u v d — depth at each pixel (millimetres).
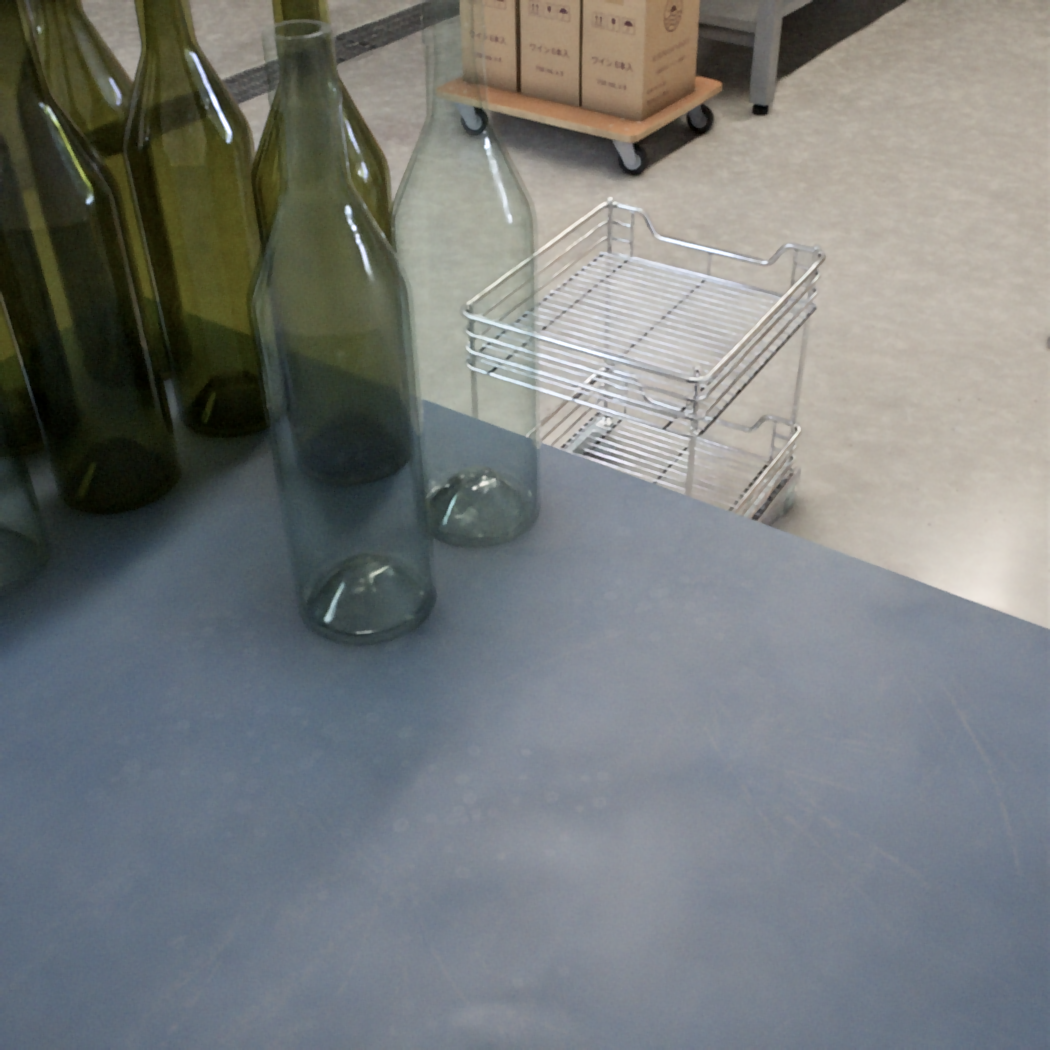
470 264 2784
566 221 2952
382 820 583
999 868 557
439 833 577
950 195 3034
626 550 737
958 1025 499
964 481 2117
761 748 615
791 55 3873
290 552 740
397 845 572
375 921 541
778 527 2027
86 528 761
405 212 3006
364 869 562
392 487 790
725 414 2291
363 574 723
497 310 2615
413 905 547
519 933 535
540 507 771
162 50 4008
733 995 511
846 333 2517
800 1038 496
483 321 1666
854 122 3422
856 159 3218
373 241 2884
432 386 2383
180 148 3350
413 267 2777
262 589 714
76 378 900
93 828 582
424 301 2651
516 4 3161
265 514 770
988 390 2341
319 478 798
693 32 3167
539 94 3246
